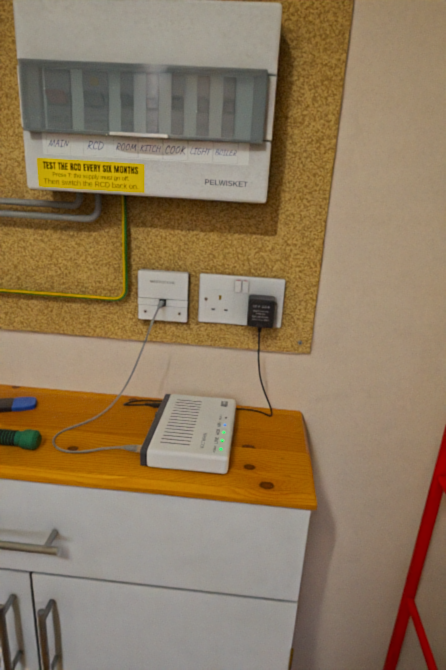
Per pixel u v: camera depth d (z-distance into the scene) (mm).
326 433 921
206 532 710
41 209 813
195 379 907
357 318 840
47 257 840
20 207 815
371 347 856
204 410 818
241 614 758
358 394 888
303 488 686
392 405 890
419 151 744
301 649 1114
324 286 827
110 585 762
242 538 708
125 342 894
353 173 762
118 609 778
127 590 762
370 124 737
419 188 761
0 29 727
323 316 845
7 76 748
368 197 772
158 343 889
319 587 1048
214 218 793
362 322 842
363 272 813
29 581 775
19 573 770
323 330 853
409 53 702
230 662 796
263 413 885
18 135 776
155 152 685
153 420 779
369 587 1036
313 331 855
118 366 912
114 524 720
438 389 871
